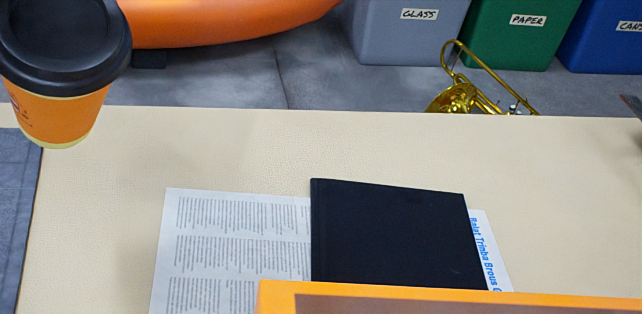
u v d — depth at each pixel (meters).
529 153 0.773
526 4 2.309
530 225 0.679
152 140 0.693
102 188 0.630
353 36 2.404
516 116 0.828
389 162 0.723
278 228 0.624
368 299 0.342
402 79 2.329
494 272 0.622
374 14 2.235
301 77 2.245
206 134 0.713
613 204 0.724
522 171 0.745
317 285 0.344
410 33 2.309
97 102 0.442
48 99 0.410
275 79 2.214
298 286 0.342
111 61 0.408
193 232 0.605
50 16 0.408
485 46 2.397
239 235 0.610
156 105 2.014
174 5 1.960
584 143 0.805
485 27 2.345
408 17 2.266
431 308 0.344
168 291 0.552
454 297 0.352
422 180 0.708
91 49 0.409
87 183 0.632
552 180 0.741
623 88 2.508
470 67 2.447
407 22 2.278
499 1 2.286
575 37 2.486
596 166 0.773
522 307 0.353
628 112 2.383
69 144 0.482
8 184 0.611
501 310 0.350
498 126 0.805
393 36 2.304
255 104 2.092
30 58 0.387
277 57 2.324
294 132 0.738
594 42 2.458
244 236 0.610
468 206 0.687
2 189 0.606
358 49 2.356
